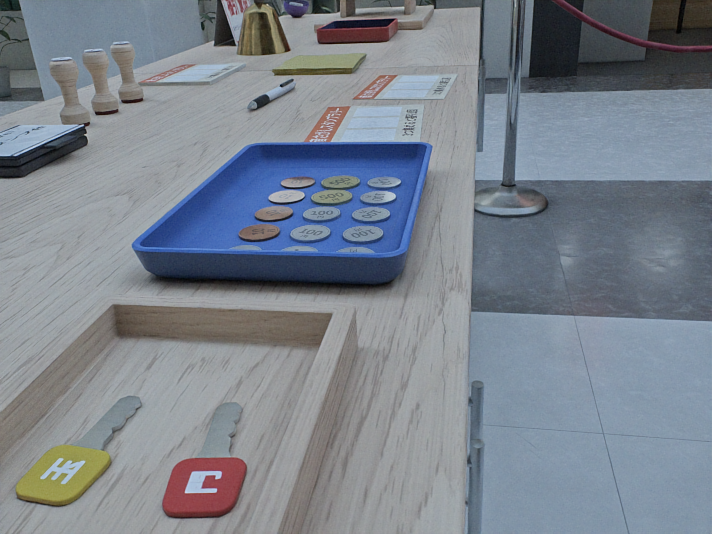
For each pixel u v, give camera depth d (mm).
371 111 667
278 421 225
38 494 197
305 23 1549
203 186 414
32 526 189
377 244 356
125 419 229
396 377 252
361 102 713
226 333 273
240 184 459
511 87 2454
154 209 437
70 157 567
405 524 187
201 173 506
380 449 216
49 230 412
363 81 826
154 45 4003
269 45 1090
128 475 206
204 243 370
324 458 213
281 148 497
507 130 2528
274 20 1094
